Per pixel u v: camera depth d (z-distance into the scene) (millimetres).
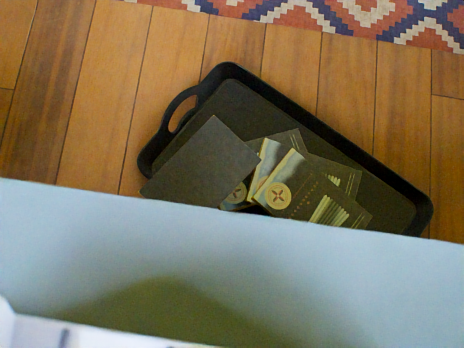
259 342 604
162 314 605
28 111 1444
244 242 634
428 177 1473
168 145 1438
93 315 600
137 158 1398
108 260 617
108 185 1405
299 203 1356
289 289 623
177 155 1369
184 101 1483
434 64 1570
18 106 1446
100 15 1537
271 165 1385
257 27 1561
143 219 633
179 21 1548
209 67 1515
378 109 1517
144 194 1358
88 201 634
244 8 1570
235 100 1488
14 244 614
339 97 1519
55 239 619
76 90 1470
